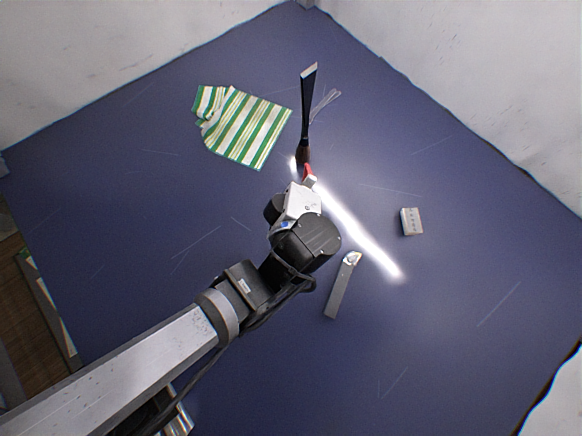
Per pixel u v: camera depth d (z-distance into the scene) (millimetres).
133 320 488
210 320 203
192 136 631
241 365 465
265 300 233
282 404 445
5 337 1200
